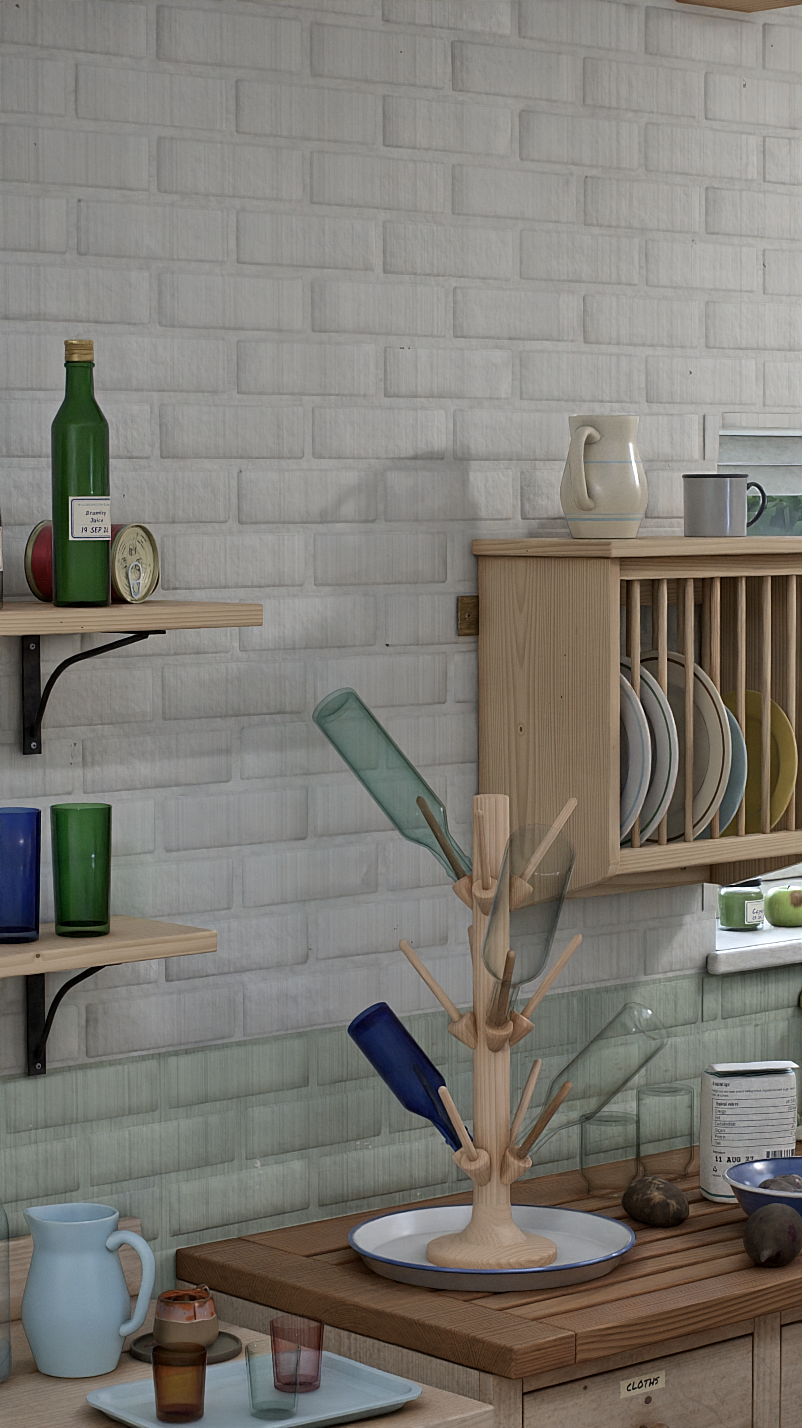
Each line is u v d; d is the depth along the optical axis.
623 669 3.876
